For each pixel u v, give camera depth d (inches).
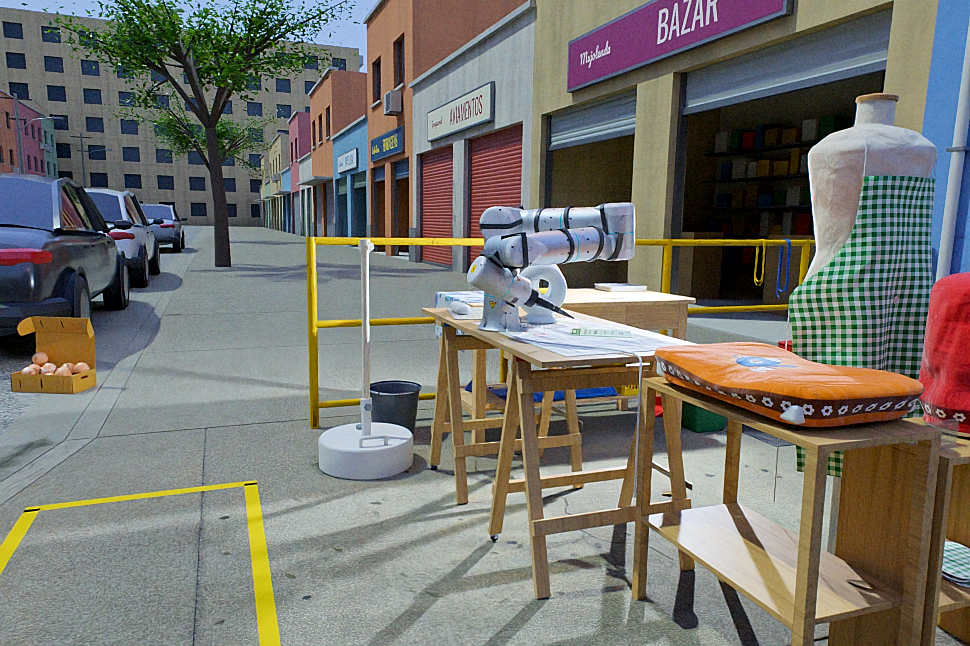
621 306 134.70
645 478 78.60
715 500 110.29
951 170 189.99
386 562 88.60
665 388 73.80
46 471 118.93
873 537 67.37
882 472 66.13
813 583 57.27
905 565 62.48
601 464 125.52
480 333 92.71
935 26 196.80
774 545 72.74
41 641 72.19
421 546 93.01
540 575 80.73
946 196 191.58
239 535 95.67
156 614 76.86
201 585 82.80
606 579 85.32
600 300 133.75
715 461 128.33
